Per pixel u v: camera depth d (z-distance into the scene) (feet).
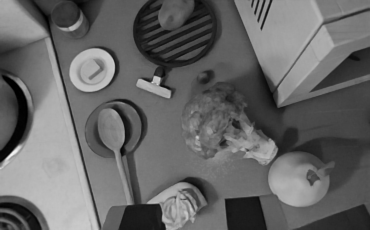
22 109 2.135
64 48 2.138
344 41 1.037
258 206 0.252
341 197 1.719
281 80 1.646
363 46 1.134
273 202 0.253
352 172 1.748
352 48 1.118
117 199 1.834
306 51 1.237
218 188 1.795
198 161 1.847
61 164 1.936
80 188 1.885
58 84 2.070
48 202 1.882
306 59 1.258
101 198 1.844
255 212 0.246
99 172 1.887
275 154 1.652
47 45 2.158
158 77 1.944
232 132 1.573
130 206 0.280
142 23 2.064
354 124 1.816
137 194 1.830
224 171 1.817
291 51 1.382
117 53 2.088
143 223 0.256
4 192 1.924
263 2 1.533
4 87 1.922
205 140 1.466
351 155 1.772
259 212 0.246
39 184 1.916
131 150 1.856
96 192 1.857
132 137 1.881
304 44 1.241
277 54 1.564
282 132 1.844
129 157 1.893
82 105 2.013
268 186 1.771
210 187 1.801
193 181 1.819
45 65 2.132
